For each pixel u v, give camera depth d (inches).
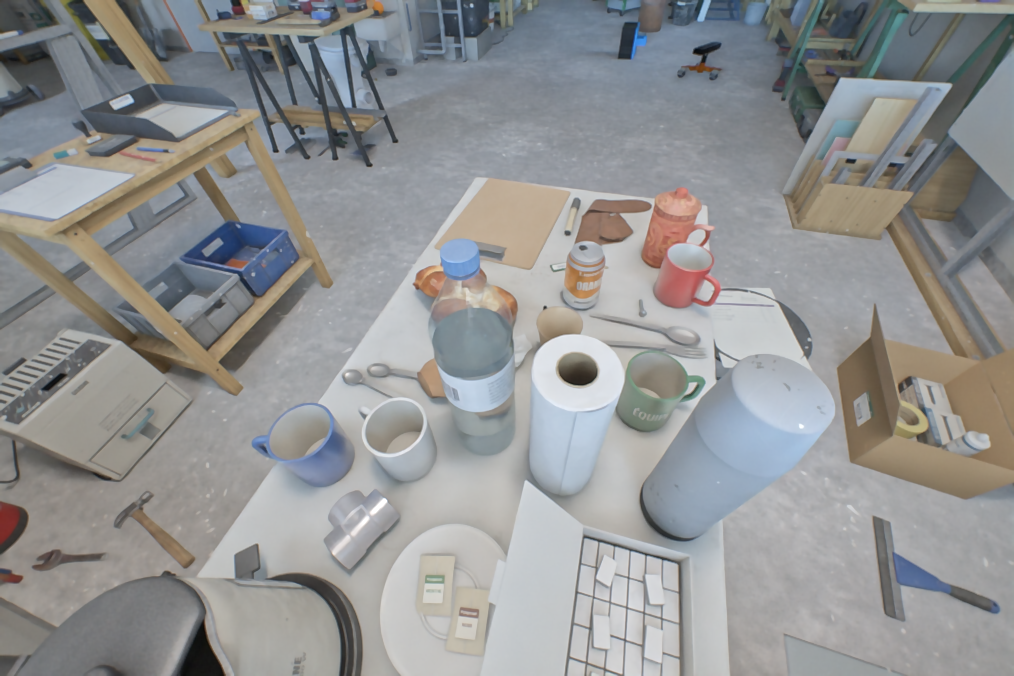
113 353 47.27
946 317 61.80
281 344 65.38
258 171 106.12
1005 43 71.21
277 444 19.23
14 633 35.47
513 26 199.60
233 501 48.79
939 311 63.25
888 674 36.29
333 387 24.74
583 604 16.04
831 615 39.29
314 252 68.38
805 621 39.06
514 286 30.26
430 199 93.58
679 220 27.41
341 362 62.45
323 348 64.48
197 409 57.70
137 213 86.52
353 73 112.64
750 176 95.19
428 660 15.49
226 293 56.29
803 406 10.68
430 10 153.47
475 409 17.35
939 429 47.94
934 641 37.71
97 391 46.37
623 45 154.57
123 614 10.01
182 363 55.79
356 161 107.90
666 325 27.12
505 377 16.52
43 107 145.62
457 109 129.82
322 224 88.28
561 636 14.20
